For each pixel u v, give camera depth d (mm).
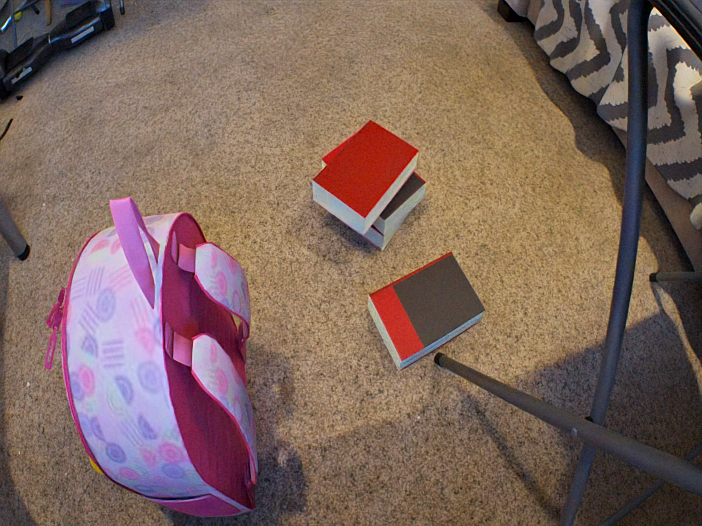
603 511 675
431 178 1073
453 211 1024
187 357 407
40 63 1260
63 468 662
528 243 988
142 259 353
